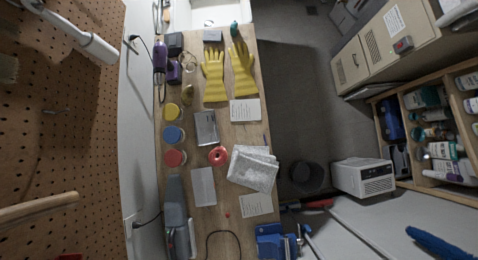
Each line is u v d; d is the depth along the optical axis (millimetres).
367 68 1246
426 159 1161
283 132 1711
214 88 845
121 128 584
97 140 439
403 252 624
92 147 417
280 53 1851
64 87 347
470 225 736
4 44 253
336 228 954
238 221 750
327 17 1931
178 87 856
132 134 647
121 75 608
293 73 1812
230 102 837
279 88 1786
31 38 286
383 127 1553
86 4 416
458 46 804
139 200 624
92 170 405
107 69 504
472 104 831
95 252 361
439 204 930
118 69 561
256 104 834
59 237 293
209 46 892
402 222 832
